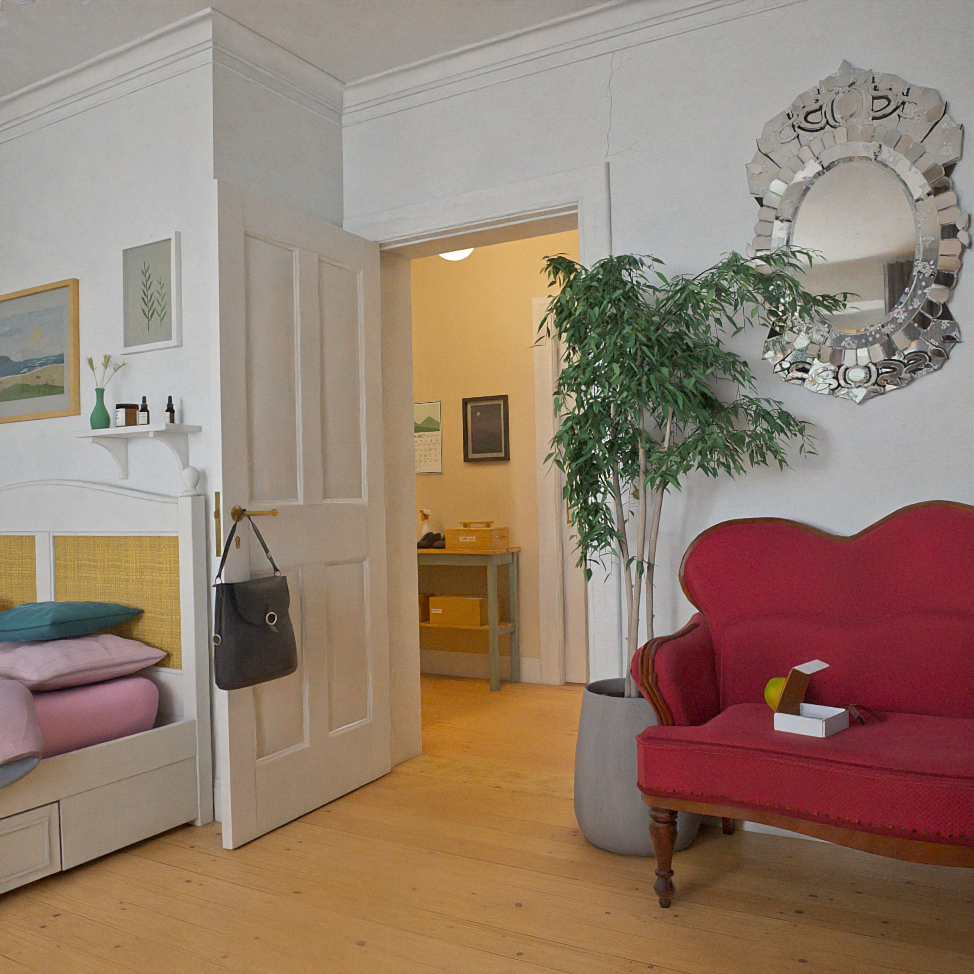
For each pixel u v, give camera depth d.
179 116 3.185
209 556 3.112
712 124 2.939
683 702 2.454
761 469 2.868
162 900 2.456
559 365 5.258
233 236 2.875
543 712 4.540
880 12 2.677
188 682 3.042
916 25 2.627
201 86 3.130
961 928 2.170
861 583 2.569
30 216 3.627
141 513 3.170
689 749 2.301
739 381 2.702
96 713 2.742
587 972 2.039
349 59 3.381
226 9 2.997
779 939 2.160
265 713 2.960
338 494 3.352
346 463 3.390
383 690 3.555
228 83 3.168
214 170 3.105
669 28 3.009
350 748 3.355
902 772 2.011
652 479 2.628
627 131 3.087
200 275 3.131
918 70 2.627
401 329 3.809
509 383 5.352
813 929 2.202
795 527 2.709
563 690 5.039
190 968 2.087
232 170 3.178
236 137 3.197
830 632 2.544
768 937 2.172
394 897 2.458
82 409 3.457
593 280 2.681
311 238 3.228
